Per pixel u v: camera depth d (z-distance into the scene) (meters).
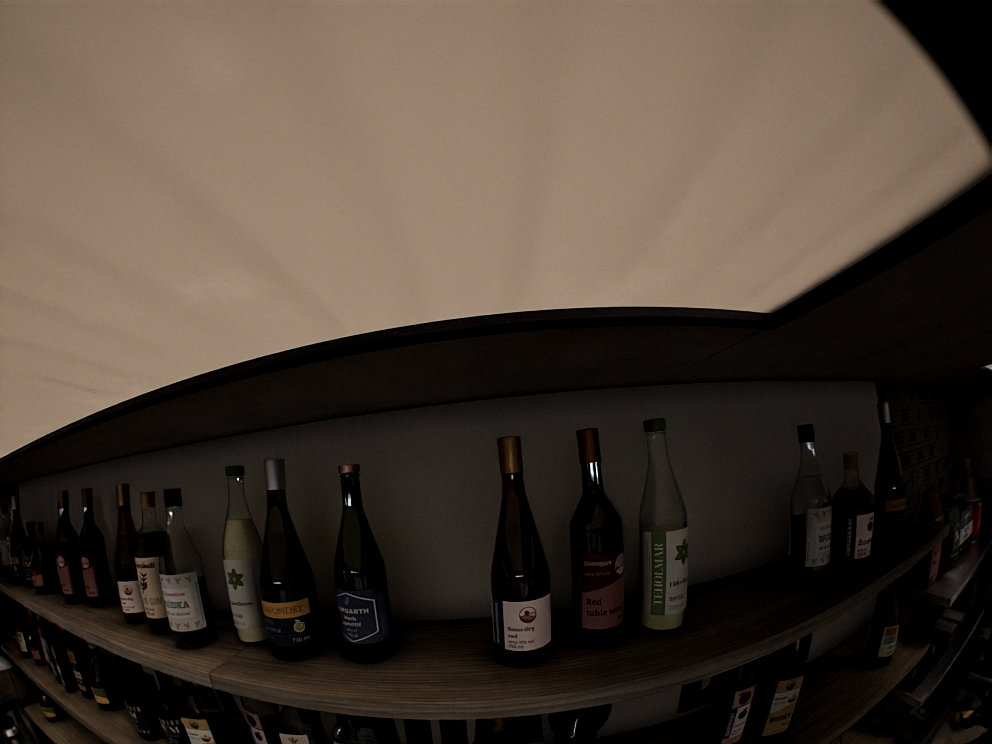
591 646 0.400
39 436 0.363
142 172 0.076
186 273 0.151
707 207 0.119
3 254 0.064
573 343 0.324
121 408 0.327
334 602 0.599
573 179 0.119
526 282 0.218
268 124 0.078
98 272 0.118
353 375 0.374
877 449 0.421
